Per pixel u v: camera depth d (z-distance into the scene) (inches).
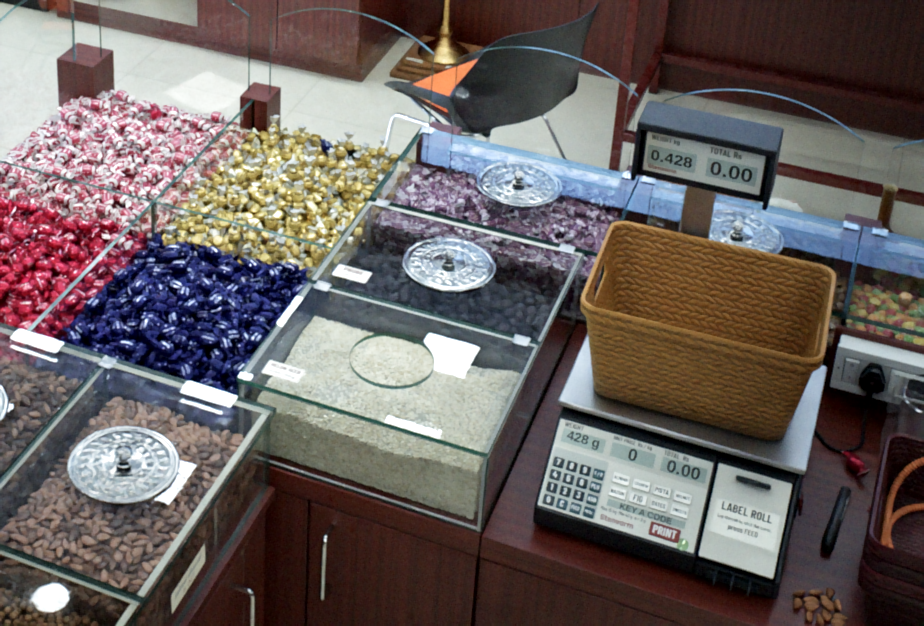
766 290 97.43
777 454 90.91
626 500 91.96
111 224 117.33
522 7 214.05
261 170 124.98
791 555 92.07
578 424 94.80
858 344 102.39
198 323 104.11
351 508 97.06
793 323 97.26
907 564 83.32
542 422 102.72
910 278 111.46
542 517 93.20
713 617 88.27
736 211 114.34
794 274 96.47
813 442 101.05
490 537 93.30
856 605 88.61
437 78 173.54
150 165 125.29
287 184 121.68
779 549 91.23
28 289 108.43
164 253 112.82
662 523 90.84
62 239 115.52
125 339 103.13
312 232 116.62
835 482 97.69
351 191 121.09
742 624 87.59
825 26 196.87
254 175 122.68
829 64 198.53
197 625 90.44
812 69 199.74
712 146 95.47
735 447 91.44
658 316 100.70
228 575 93.84
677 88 208.76
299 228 117.13
